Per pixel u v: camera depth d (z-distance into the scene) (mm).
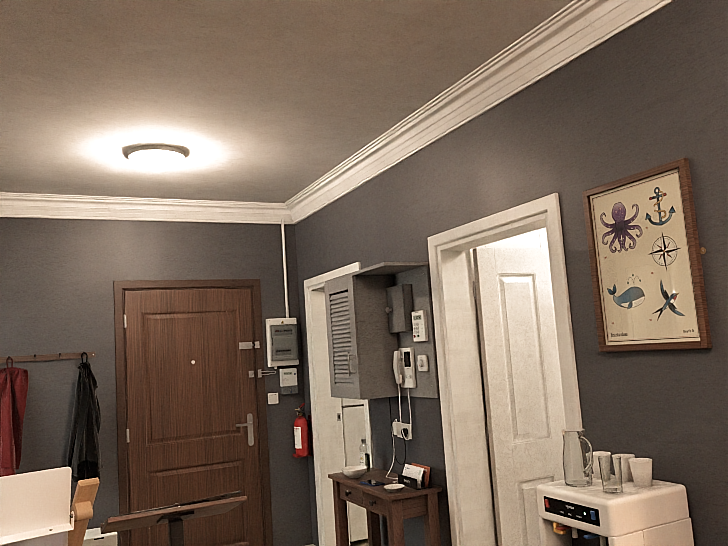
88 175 4099
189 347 4868
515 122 2858
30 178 4079
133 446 4608
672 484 2062
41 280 4494
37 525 1686
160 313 4815
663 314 2177
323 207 4813
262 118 3322
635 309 2279
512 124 2876
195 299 4932
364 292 3746
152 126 3330
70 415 4462
